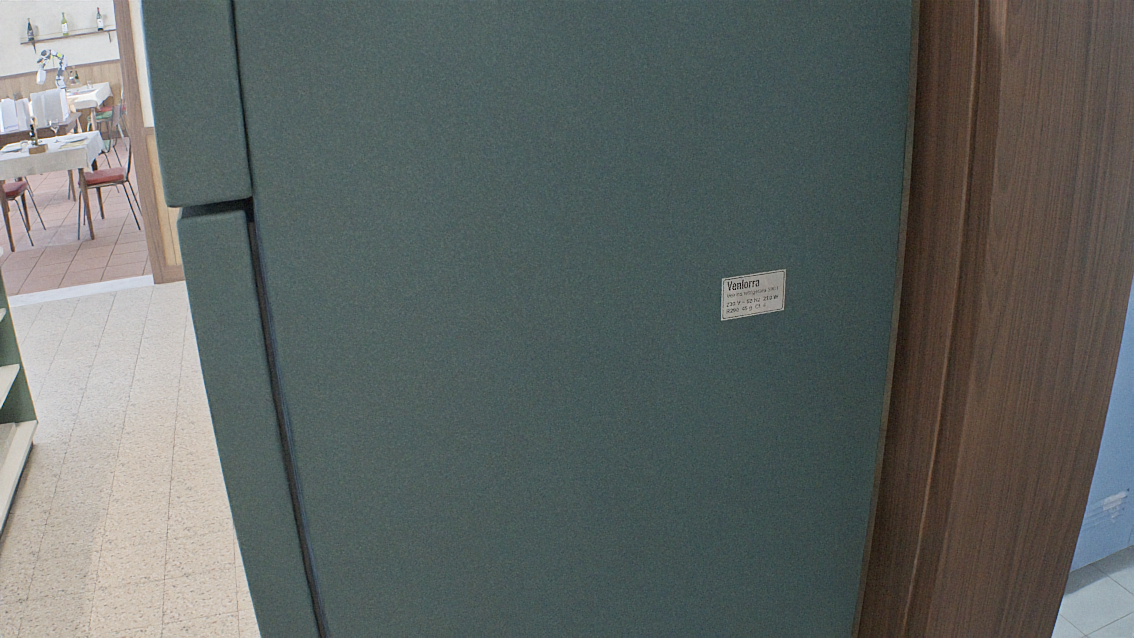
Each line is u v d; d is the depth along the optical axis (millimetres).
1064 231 770
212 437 3982
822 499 881
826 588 927
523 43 644
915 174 806
